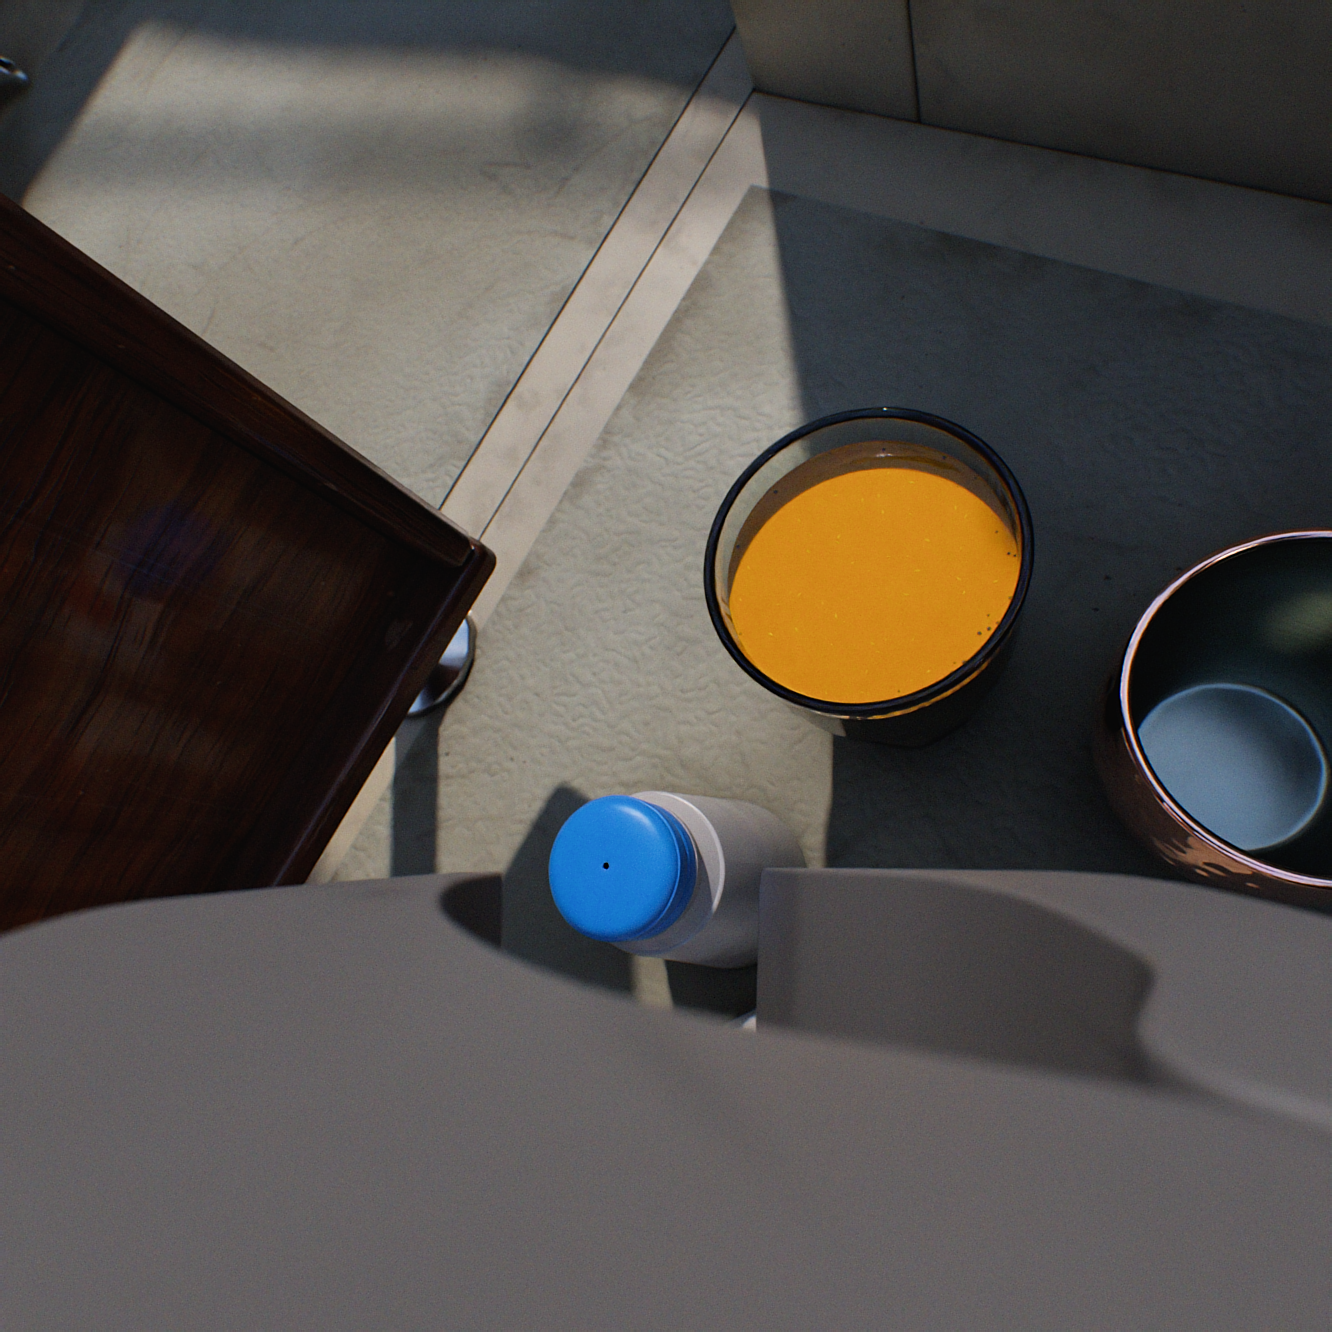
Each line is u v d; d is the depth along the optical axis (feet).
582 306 1.368
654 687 1.155
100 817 0.727
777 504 0.764
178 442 0.639
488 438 1.364
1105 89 1.048
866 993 0.243
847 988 0.251
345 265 1.575
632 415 1.278
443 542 0.817
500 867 1.164
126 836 0.756
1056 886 0.196
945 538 0.705
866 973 0.243
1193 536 0.978
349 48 1.737
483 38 1.607
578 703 1.187
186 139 1.848
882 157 1.251
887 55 1.171
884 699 0.689
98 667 0.667
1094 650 0.983
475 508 1.338
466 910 0.215
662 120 1.406
